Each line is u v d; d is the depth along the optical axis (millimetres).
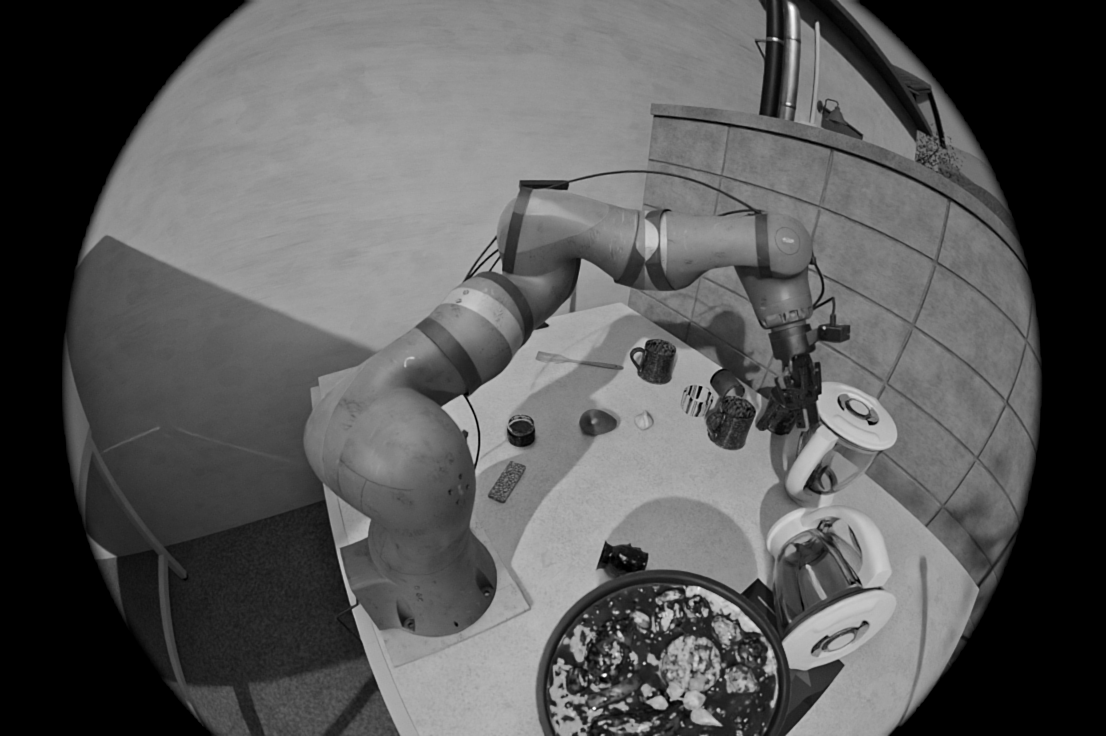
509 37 1026
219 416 1197
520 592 686
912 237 735
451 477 429
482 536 783
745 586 706
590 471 964
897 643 518
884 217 793
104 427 844
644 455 1015
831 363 1085
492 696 530
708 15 1247
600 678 393
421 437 417
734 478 954
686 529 829
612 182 1574
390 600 566
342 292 1258
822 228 982
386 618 583
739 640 427
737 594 471
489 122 1188
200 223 853
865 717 391
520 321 560
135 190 611
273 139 860
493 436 1046
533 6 980
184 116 607
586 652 426
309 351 1297
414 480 399
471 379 533
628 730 329
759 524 835
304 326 1241
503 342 535
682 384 1285
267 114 802
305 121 885
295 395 1349
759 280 564
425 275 1394
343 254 1190
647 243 573
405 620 606
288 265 1102
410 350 491
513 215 575
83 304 591
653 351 1329
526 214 574
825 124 2075
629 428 1098
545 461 984
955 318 677
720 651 419
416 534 433
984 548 579
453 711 500
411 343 496
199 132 686
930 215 658
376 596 552
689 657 408
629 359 1392
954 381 714
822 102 1933
